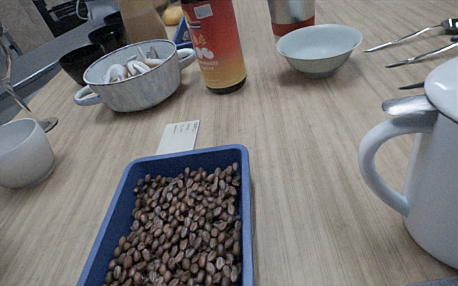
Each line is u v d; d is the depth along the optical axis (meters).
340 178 0.266
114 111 0.463
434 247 0.180
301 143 0.314
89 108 0.491
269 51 0.513
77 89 0.569
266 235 0.238
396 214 0.227
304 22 0.453
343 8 0.600
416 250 0.203
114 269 0.218
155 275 0.209
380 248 0.210
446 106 0.135
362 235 0.220
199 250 0.226
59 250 0.271
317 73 0.403
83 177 0.349
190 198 0.262
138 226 0.249
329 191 0.258
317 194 0.258
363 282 0.195
